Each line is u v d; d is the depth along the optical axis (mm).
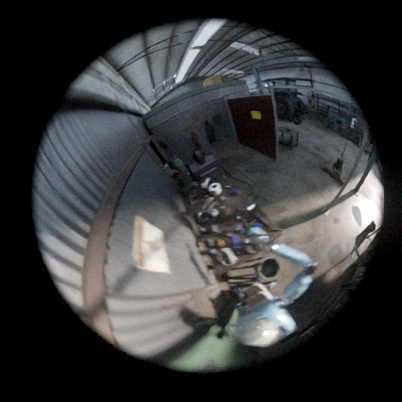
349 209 843
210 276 900
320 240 1048
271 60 826
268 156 2430
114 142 673
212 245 1049
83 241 186
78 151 253
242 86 2128
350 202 874
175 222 996
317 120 3530
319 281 633
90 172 344
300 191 1807
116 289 154
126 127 1038
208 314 447
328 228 1051
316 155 2110
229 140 3409
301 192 1782
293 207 1698
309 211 1469
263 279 1000
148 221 588
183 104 2152
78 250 143
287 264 1158
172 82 5506
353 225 626
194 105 2192
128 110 1111
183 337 198
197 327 326
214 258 990
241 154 3470
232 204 1339
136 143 1256
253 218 1088
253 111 1830
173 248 675
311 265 304
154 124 2226
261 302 432
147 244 458
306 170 2019
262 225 1018
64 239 99
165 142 2691
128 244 339
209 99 2262
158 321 221
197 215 1435
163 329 192
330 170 1492
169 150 2896
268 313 284
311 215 1404
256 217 1104
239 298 1112
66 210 147
